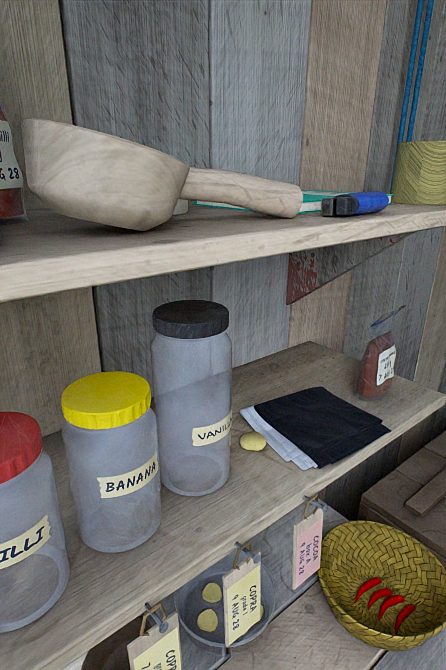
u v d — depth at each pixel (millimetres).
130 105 527
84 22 469
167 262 280
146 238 297
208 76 583
